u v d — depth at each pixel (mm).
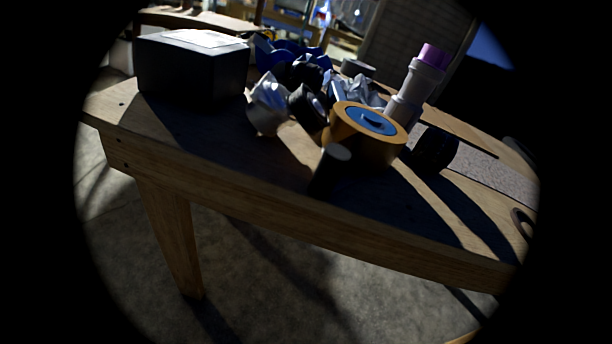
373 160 243
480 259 216
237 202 259
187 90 241
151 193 352
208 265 847
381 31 2804
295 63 346
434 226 227
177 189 267
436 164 299
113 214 852
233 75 277
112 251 737
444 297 1055
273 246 1011
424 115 599
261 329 729
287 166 228
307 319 804
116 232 801
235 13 6194
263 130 241
